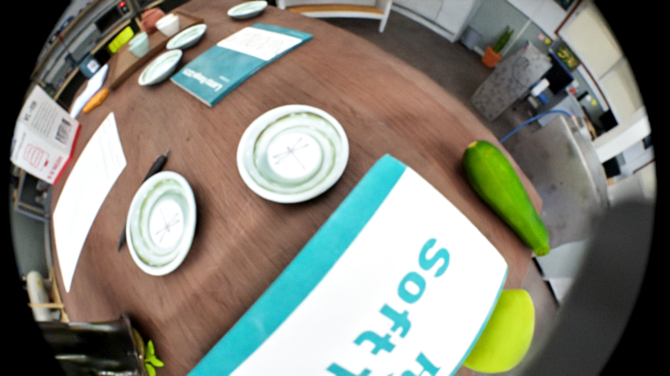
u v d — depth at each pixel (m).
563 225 0.165
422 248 0.077
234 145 0.166
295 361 0.057
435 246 0.078
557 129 0.153
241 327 0.060
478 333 0.063
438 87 0.226
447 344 0.062
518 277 0.142
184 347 0.098
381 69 0.223
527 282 0.827
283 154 0.157
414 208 0.083
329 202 0.155
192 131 0.168
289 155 0.157
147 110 0.177
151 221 0.125
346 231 0.078
